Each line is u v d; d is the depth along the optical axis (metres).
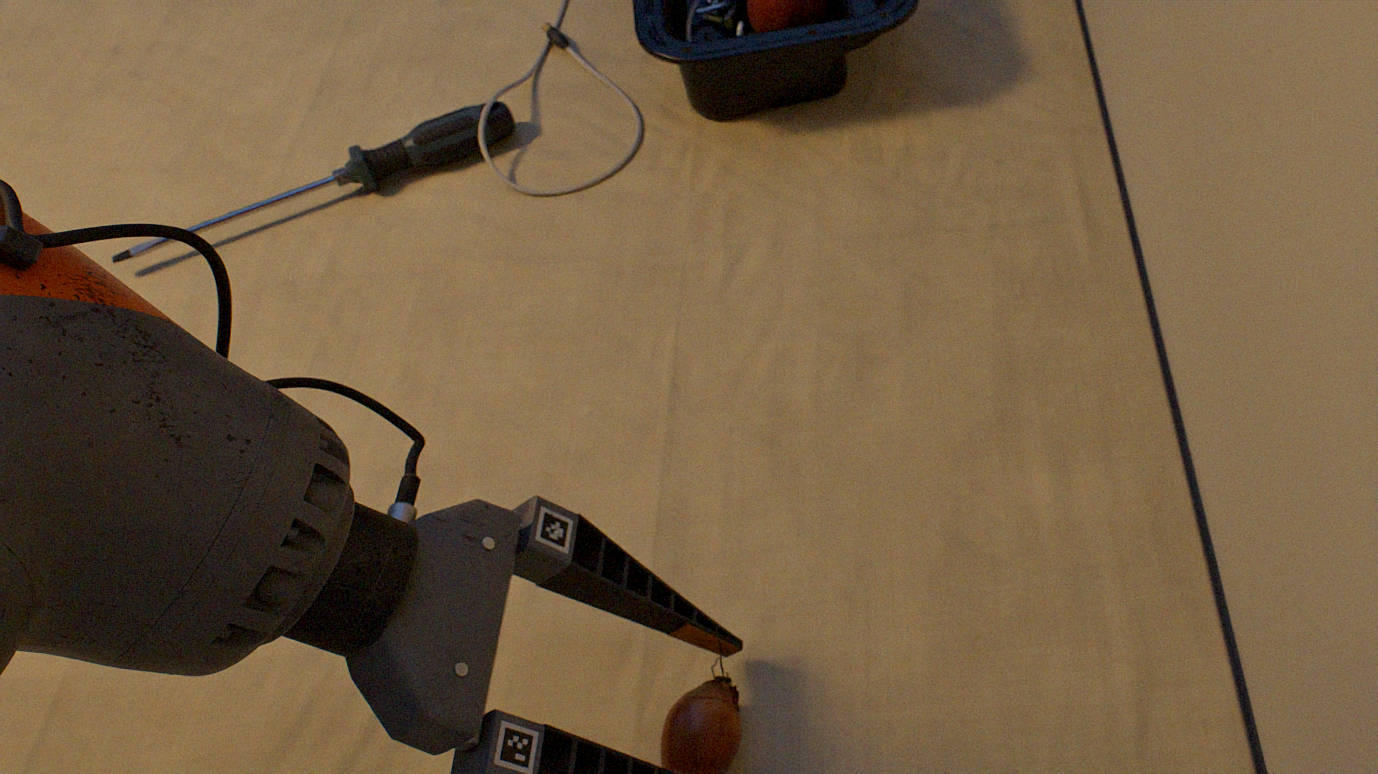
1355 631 0.421
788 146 0.866
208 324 0.776
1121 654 0.606
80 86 0.944
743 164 0.856
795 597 0.634
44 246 0.368
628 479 0.686
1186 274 0.653
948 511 0.664
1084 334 0.742
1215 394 0.607
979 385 0.720
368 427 0.717
